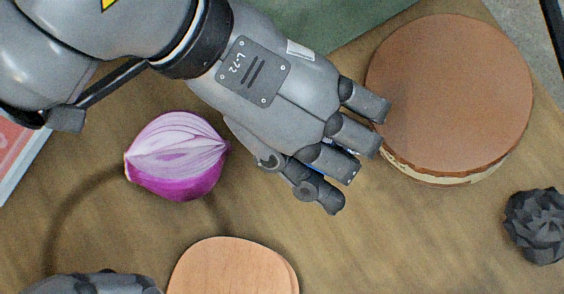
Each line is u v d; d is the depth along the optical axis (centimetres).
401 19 91.6
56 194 88.2
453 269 84.4
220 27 66.7
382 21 89.8
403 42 84.9
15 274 86.1
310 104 70.2
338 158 73.5
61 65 63.2
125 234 86.8
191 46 66.0
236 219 86.7
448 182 84.7
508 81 83.4
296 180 74.0
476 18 91.3
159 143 84.1
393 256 85.0
